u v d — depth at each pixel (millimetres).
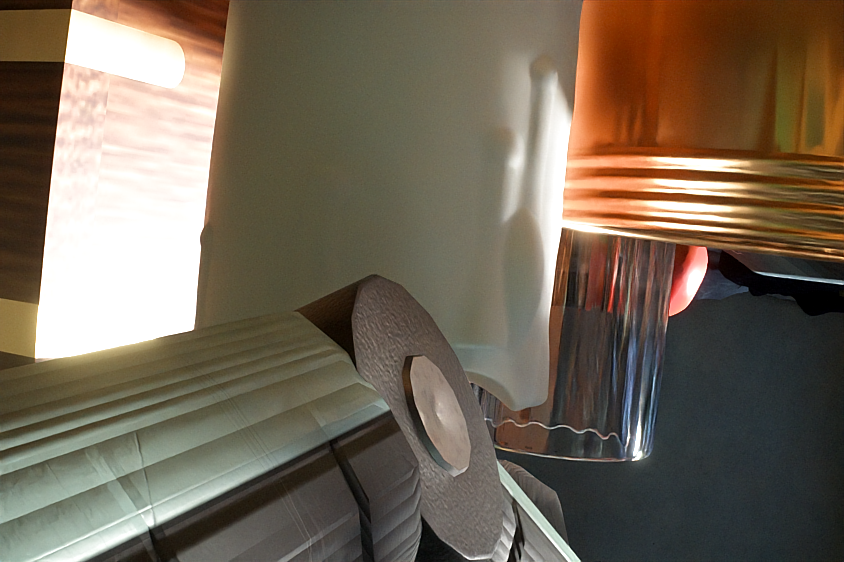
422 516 78
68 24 136
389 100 110
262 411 63
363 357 79
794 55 140
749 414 4989
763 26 142
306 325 78
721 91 145
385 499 71
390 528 71
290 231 112
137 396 55
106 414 52
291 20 112
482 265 114
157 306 160
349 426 71
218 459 56
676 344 4904
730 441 4979
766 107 142
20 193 139
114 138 147
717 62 146
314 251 111
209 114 166
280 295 112
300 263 111
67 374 52
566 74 123
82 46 139
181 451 54
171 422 55
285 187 112
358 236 110
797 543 5074
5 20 140
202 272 121
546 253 123
